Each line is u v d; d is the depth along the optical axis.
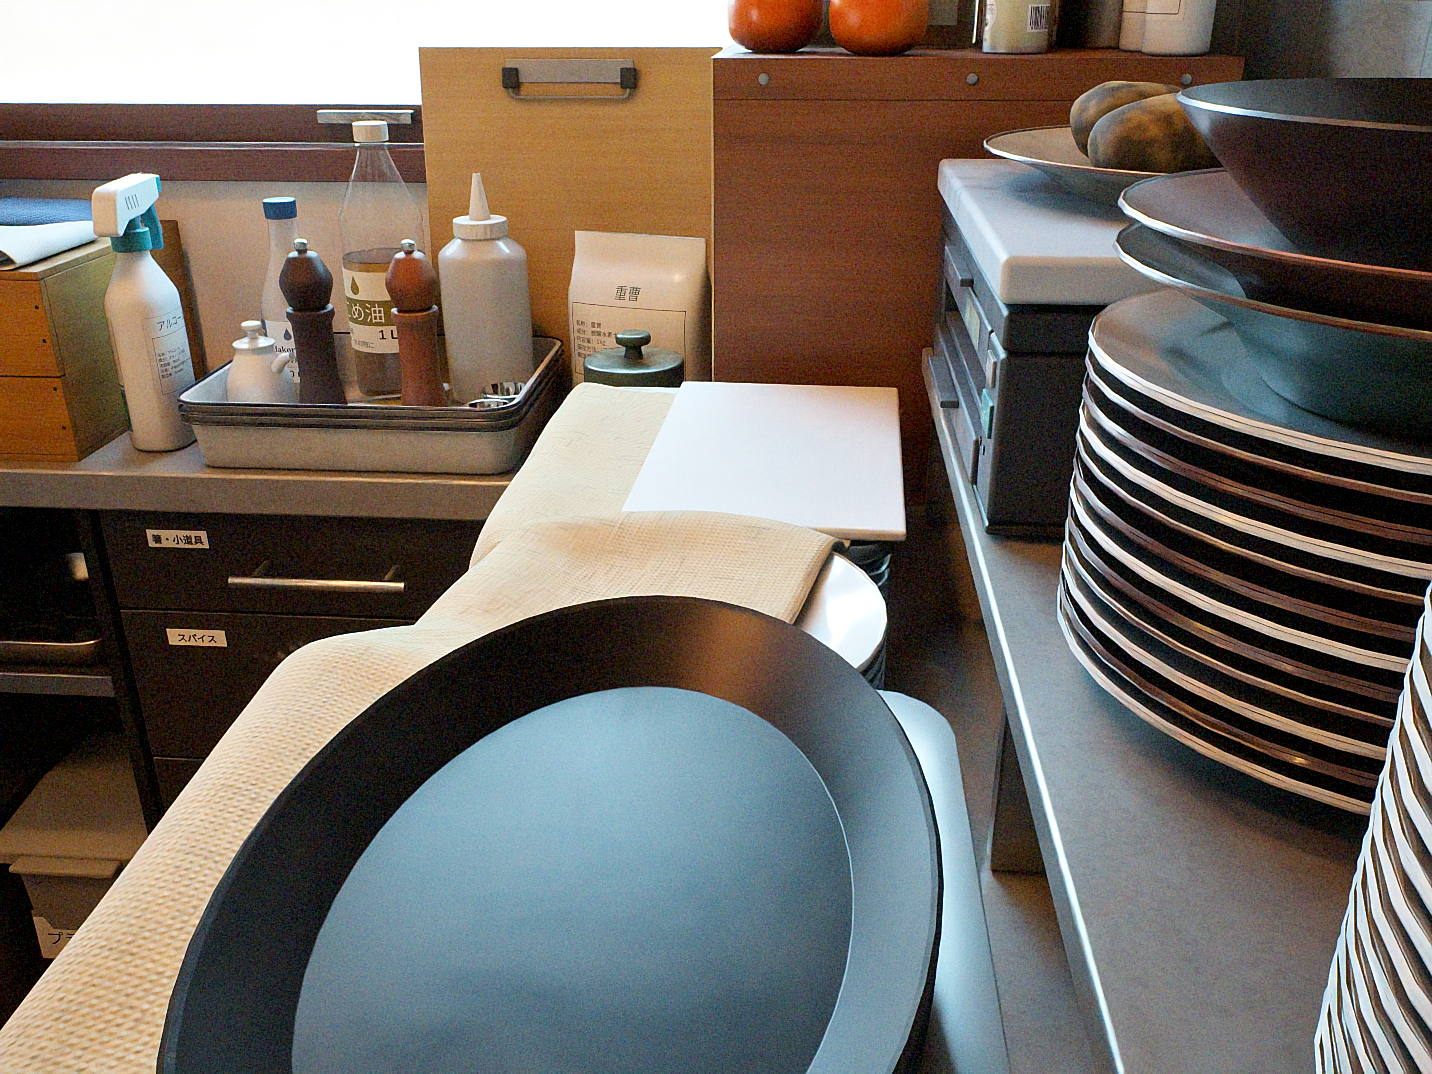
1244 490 0.390
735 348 1.020
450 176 1.291
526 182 1.286
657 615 0.422
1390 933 0.258
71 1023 0.299
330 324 1.138
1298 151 0.379
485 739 0.376
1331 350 0.393
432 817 0.341
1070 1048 0.522
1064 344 0.598
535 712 0.391
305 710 0.421
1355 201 0.380
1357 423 0.420
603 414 0.920
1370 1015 0.264
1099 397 0.479
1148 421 0.420
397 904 0.309
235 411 1.122
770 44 0.974
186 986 0.259
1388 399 0.402
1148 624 0.439
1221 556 0.432
